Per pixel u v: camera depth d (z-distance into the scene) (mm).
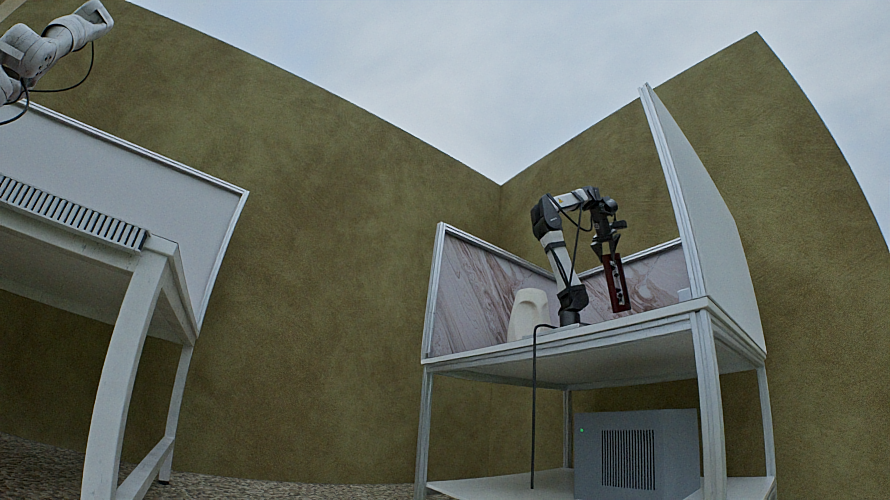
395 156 2771
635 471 893
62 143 882
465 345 1548
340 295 2158
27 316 843
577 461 1055
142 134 1403
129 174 1149
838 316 1141
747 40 1748
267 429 1619
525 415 2453
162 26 1500
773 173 1520
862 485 862
